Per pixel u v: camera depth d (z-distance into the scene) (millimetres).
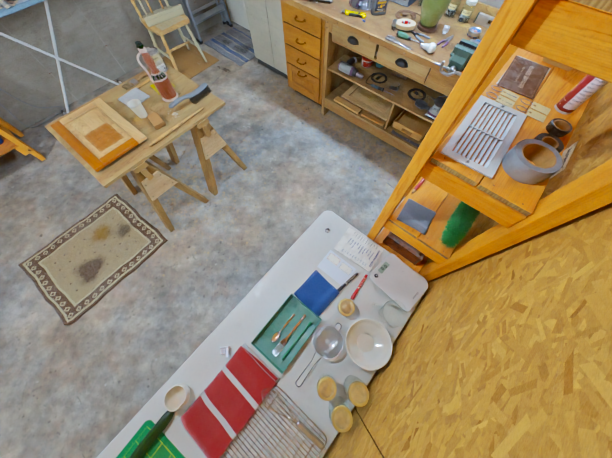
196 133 1602
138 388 1508
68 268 1825
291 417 830
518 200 588
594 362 298
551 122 674
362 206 2066
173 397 861
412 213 993
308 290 1037
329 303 1008
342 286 1036
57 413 1454
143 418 853
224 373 895
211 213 2034
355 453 665
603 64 341
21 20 2039
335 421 750
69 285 1771
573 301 382
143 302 1727
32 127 2415
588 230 456
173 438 830
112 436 1408
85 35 2380
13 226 1978
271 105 2591
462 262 838
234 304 1723
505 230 651
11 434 1411
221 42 3070
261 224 1991
